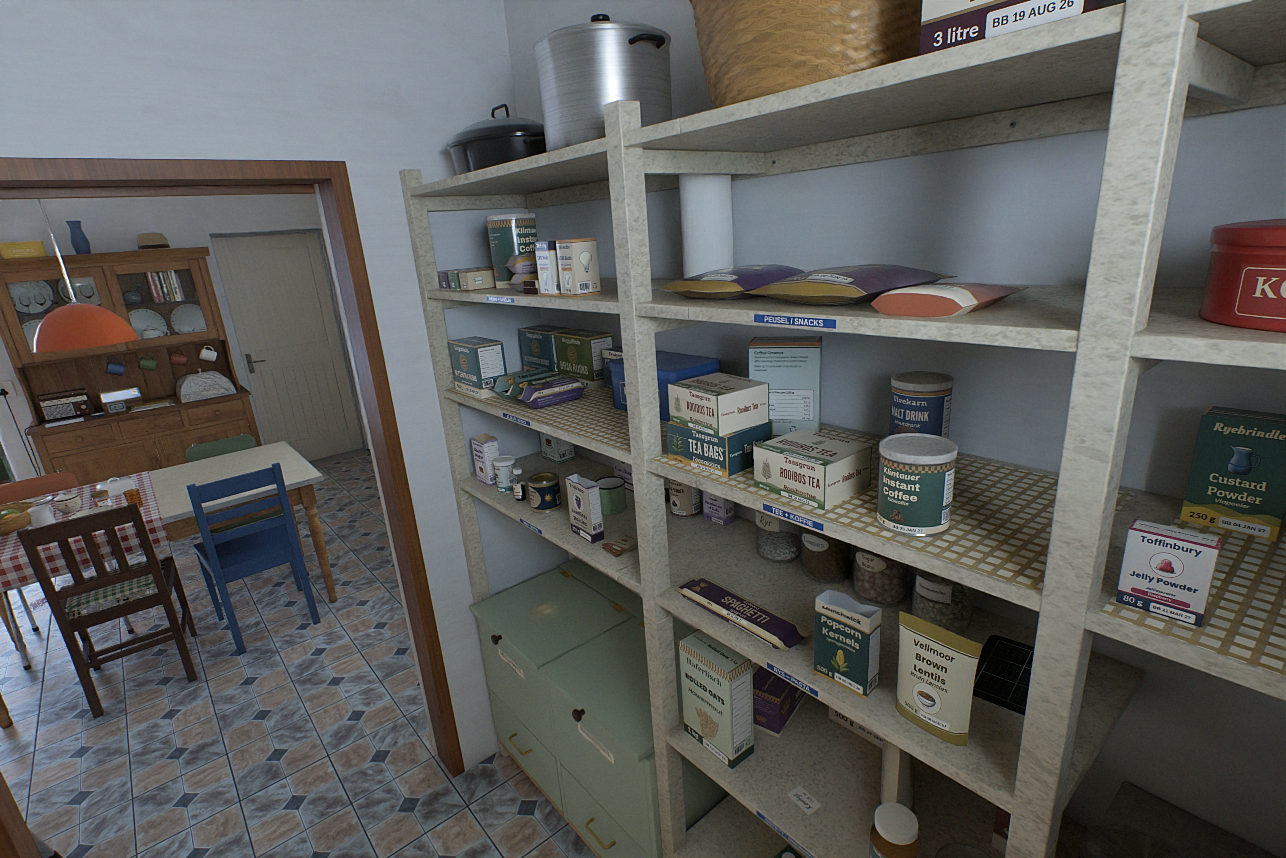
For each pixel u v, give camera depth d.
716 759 1.356
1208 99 0.703
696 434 1.147
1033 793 0.782
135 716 2.743
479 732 2.342
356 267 1.768
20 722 2.757
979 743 0.900
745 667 1.285
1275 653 0.604
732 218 1.430
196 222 4.899
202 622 3.421
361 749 2.471
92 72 1.359
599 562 1.472
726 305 1.017
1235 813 0.971
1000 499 0.959
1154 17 0.527
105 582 2.693
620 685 1.713
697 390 1.127
